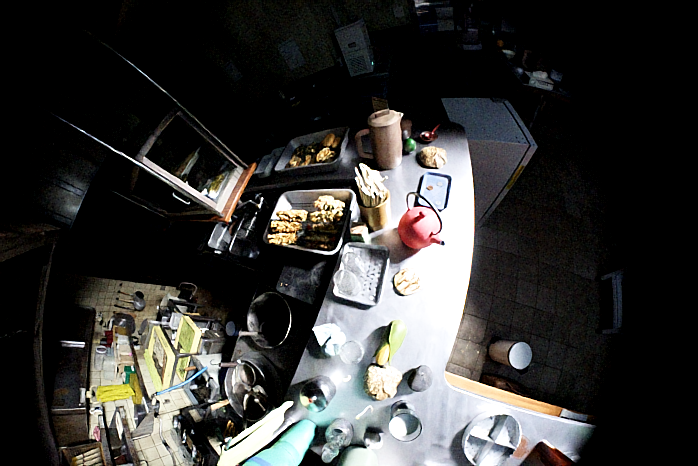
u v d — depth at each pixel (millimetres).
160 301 2504
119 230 2514
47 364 454
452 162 435
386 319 462
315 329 529
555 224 554
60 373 489
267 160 953
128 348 1221
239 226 1258
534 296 635
